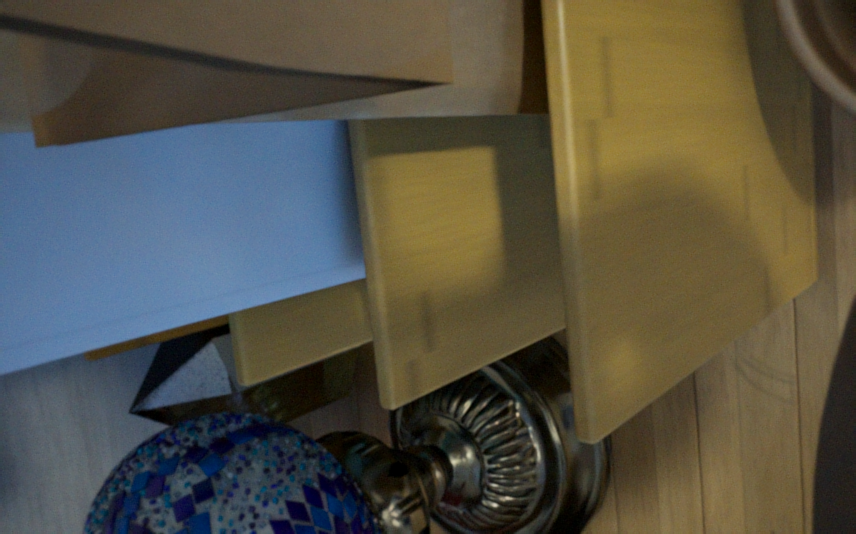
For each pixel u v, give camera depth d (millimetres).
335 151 223
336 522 274
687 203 221
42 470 468
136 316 181
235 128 188
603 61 181
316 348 280
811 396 344
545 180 280
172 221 179
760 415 359
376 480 336
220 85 66
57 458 475
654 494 398
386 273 215
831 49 241
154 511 269
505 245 260
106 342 180
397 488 335
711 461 377
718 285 240
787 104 295
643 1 197
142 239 173
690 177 222
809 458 349
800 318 341
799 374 345
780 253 289
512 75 193
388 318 216
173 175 176
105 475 498
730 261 248
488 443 395
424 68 51
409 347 223
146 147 170
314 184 216
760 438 361
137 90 73
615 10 185
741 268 256
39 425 466
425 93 170
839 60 239
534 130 274
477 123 247
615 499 413
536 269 275
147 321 185
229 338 447
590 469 401
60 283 161
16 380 456
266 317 263
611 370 185
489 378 410
